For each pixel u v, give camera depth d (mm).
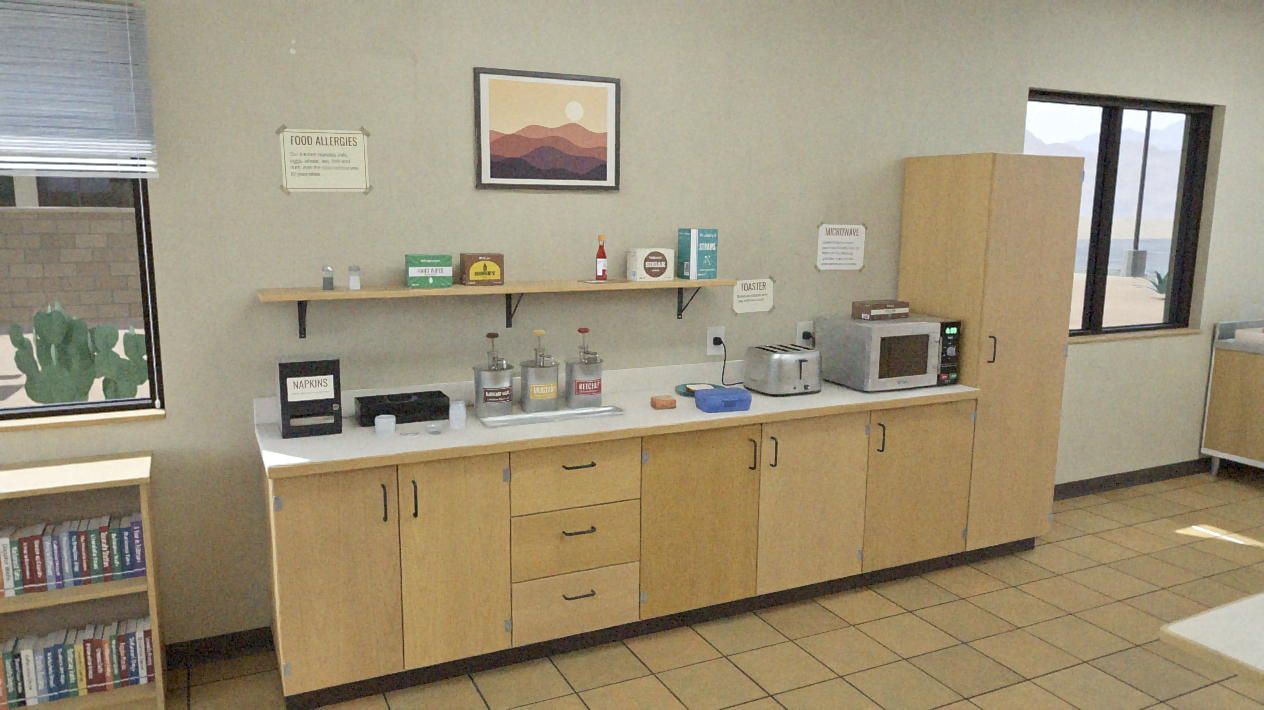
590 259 3823
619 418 3485
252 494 3371
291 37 3188
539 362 3560
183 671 3326
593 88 3695
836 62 4213
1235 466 6131
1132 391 5542
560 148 3673
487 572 3211
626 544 3447
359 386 3482
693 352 4118
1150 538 4781
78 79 2905
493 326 3681
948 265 4257
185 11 3034
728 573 3681
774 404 3761
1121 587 4159
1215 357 5793
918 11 4375
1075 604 3975
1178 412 5778
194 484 3277
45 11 2832
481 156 3528
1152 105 5327
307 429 3147
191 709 3080
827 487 3841
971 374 4172
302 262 3321
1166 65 5215
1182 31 5230
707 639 3618
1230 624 2147
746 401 3624
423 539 3088
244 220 3213
